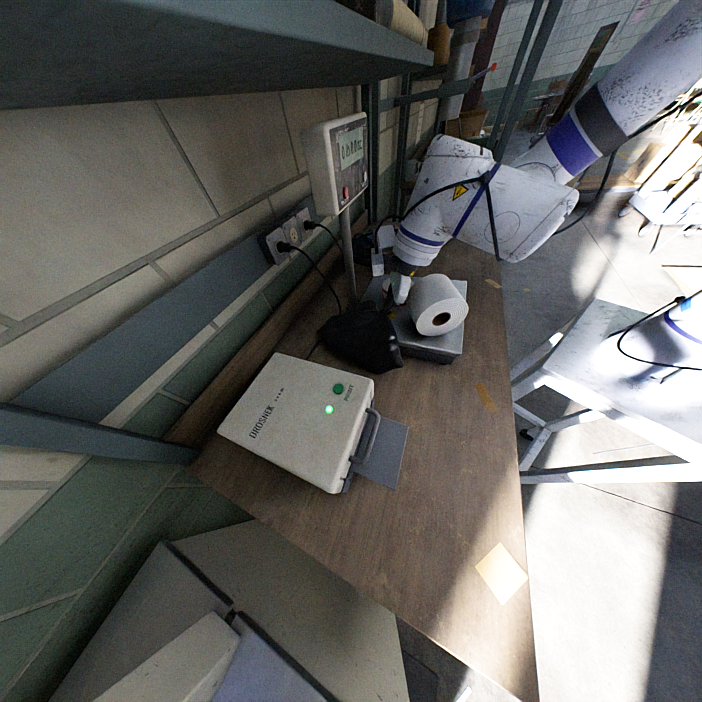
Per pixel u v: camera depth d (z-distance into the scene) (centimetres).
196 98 36.6
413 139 196.1
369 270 89.5
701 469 36.9
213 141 40.7
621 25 519.3
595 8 515.4
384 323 50.5
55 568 34.5
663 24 20.3
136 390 39.0
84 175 27.5
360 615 52.0
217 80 27.5
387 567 31.9
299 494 39.9
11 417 23.3
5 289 24.4
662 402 40.1
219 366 55.1
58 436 27.0
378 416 33.1
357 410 31.5
